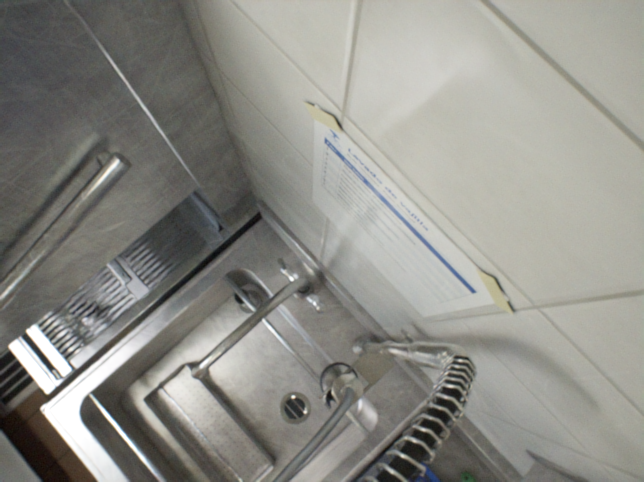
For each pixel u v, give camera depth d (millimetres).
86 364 1317
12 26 402
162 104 676
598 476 591
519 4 188
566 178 240
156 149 713
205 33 555
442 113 286
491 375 650
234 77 592
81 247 783
